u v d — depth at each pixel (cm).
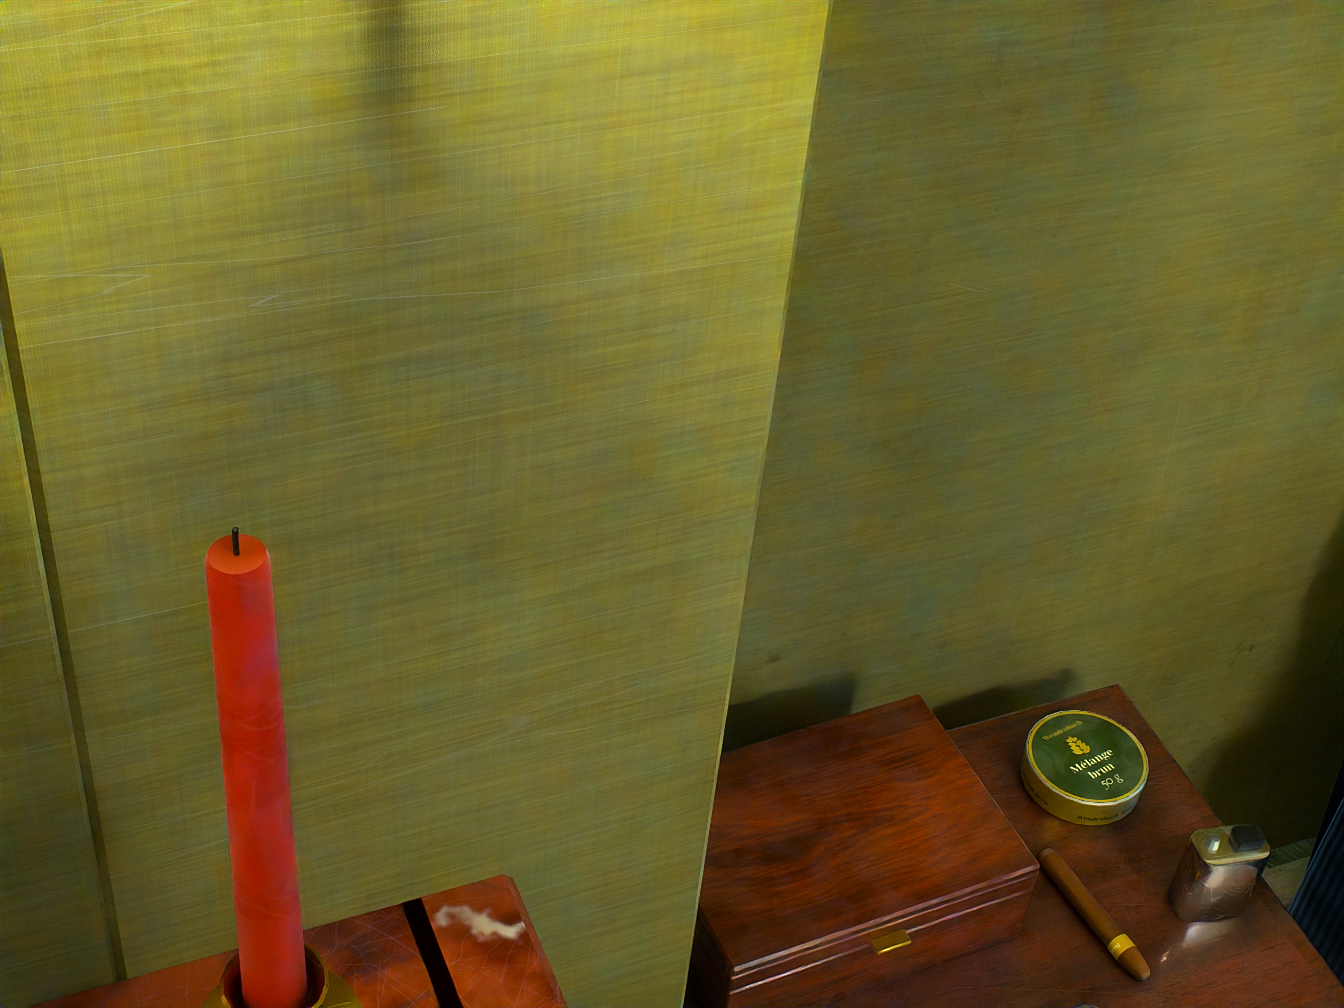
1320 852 185.4
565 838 96.1
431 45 64.7
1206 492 168.6
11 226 63.2
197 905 88.7
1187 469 165.4
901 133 129.3
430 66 65.2
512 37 65.7
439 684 85.3
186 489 72.9
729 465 83.3
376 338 71.7
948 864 146.5
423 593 81.2
